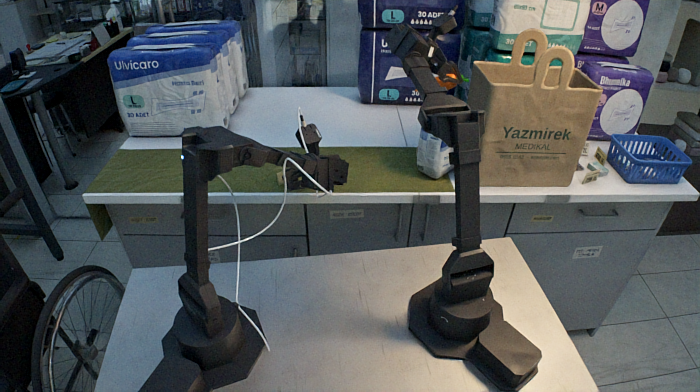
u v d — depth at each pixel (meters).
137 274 0.936
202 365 0.728
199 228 0.626
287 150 1.246
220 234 1.250
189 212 0.625
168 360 0.702
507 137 1.023
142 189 1.073
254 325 0.787
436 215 1.229
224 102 1.287
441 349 0.790
